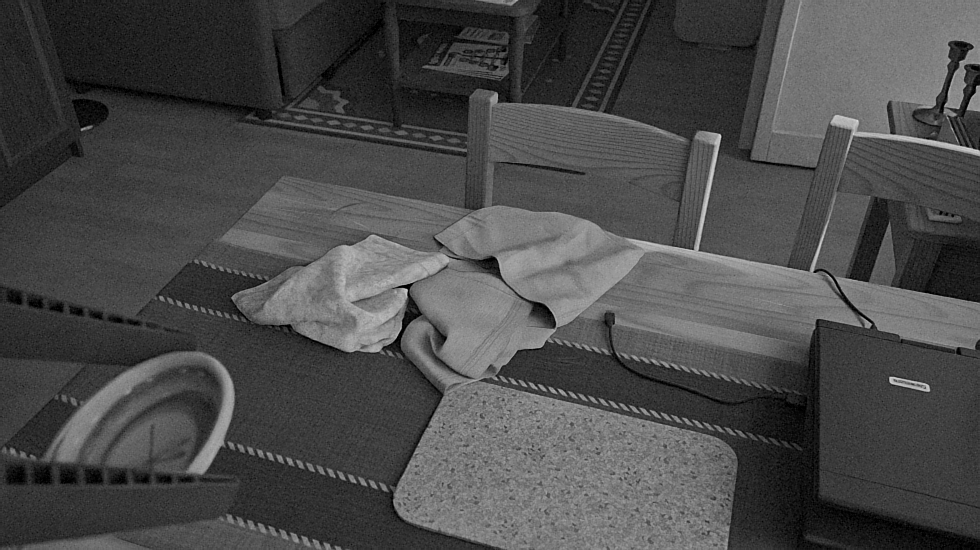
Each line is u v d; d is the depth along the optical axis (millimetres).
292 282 904
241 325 921
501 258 958
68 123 2608
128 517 321
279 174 2632
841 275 2232
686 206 1090
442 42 2962
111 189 2562
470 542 706
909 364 811
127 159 2704
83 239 2356
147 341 407
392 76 2744
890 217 1578
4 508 290
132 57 2901
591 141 1118
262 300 940
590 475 756
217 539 706
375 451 782
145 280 2210
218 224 2415
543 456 773
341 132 2834
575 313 918
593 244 1027
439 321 881
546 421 807
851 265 1832
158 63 2882
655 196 2535
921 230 1302
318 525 718
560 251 1004
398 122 2849
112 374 860
